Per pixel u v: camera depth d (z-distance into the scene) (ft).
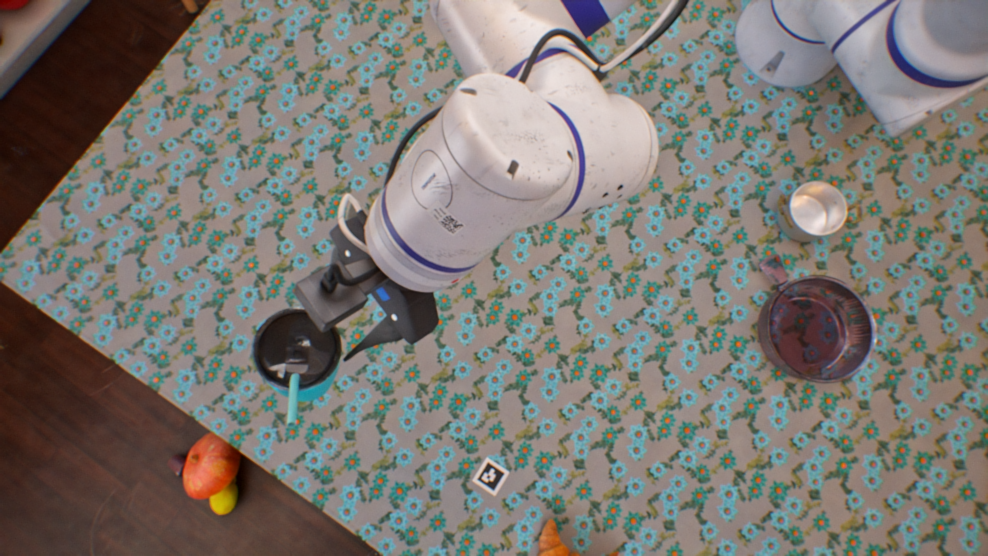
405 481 3.408
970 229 3.654
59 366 6.057
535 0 1.678
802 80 3.748
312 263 3.631
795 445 3.436
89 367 6.054
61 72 6.615
